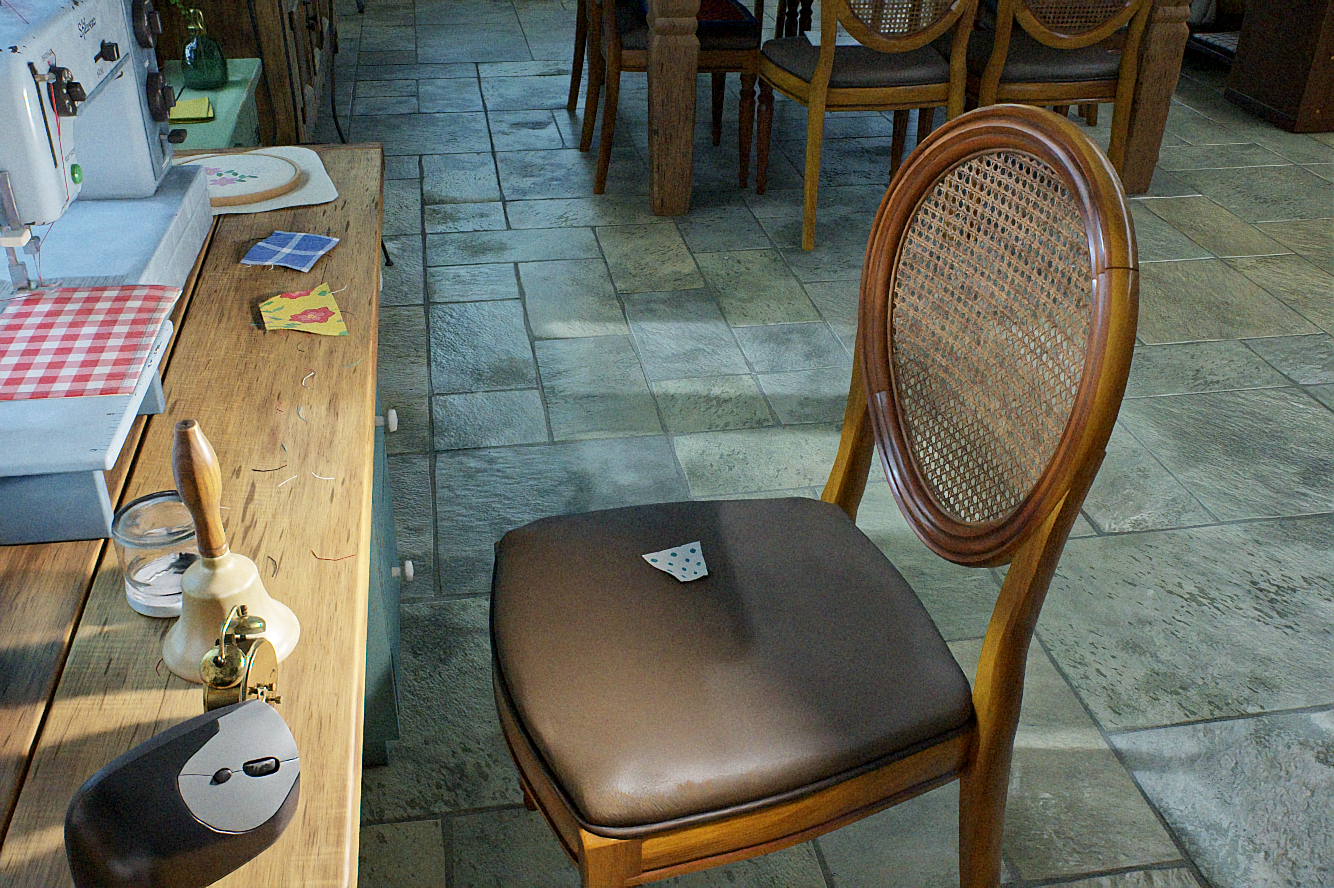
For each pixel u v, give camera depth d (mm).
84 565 860
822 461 2454
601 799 1097
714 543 1401
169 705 742
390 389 2680
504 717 1271
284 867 641
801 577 1349
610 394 2677
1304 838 1653
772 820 1145
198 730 635
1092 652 1971
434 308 3038
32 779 690
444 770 1733
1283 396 2716
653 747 1133
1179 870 1604
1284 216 3685
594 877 1111
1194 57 5351
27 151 951
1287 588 2123
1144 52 3604
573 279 3202
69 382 925
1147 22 3591
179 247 1230
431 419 2576
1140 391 2726
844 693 1197
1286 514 2319
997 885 1335
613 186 3818
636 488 2360
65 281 1085
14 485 854
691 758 1128
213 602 750
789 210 3662
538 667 1232
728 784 1117
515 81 4842
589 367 2783
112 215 1224
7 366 946
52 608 819
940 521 1303
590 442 2503
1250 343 2942
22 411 889
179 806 615
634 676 1206
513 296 3105
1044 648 1980
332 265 1317
